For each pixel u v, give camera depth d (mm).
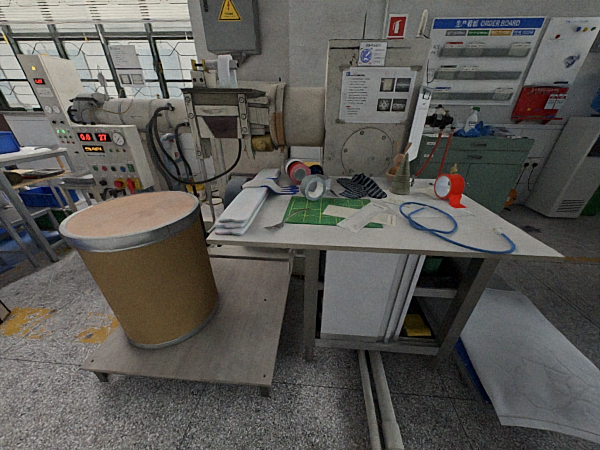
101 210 816
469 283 725
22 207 1409
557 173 2263
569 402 710
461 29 1959
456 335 832
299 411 831
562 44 1956
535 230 2100
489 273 688
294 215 695
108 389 889
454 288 792
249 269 1358
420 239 580
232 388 897
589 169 2091
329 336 898
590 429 677
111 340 939
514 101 2194
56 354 1012
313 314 835
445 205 784
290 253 882
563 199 2242
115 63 2369
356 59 922
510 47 1992
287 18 2022
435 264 813
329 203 785
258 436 767
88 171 1633
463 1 1885
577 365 757
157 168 1347
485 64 2062
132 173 1127
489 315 950
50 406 837
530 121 2265
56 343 1058
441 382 925
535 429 792
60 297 1311
